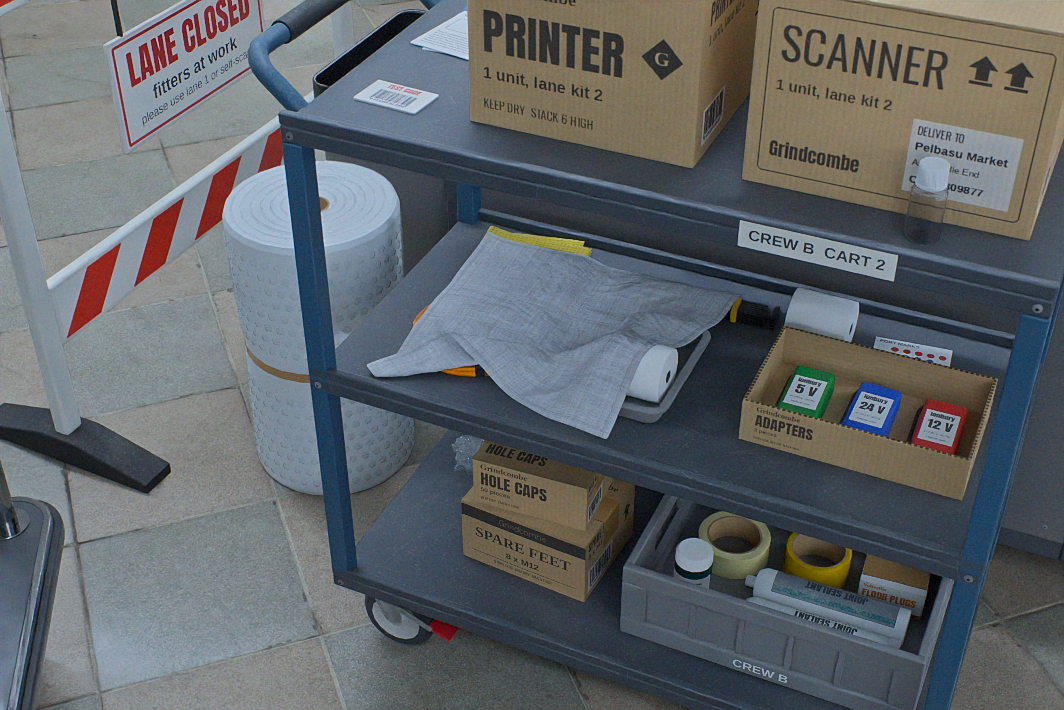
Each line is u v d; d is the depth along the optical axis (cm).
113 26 402.5
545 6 150.9
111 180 331.8
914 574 196.7
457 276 200.2
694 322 188.3
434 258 206.4
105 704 207.7
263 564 230.7
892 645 186.7
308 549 233.5
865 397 174.2
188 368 273.2
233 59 264.0
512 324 189.3
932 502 164.3
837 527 160.0
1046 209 147.2
